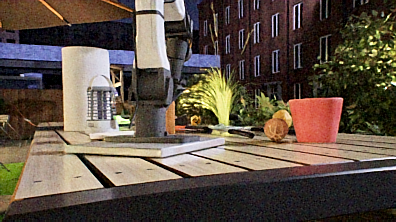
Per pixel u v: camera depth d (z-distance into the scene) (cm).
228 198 32.6
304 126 72.4
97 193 30.5
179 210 30.4
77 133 133.0
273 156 52.0
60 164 49.9
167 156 54.7
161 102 65.4
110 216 27.9
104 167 45.5
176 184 33.0
